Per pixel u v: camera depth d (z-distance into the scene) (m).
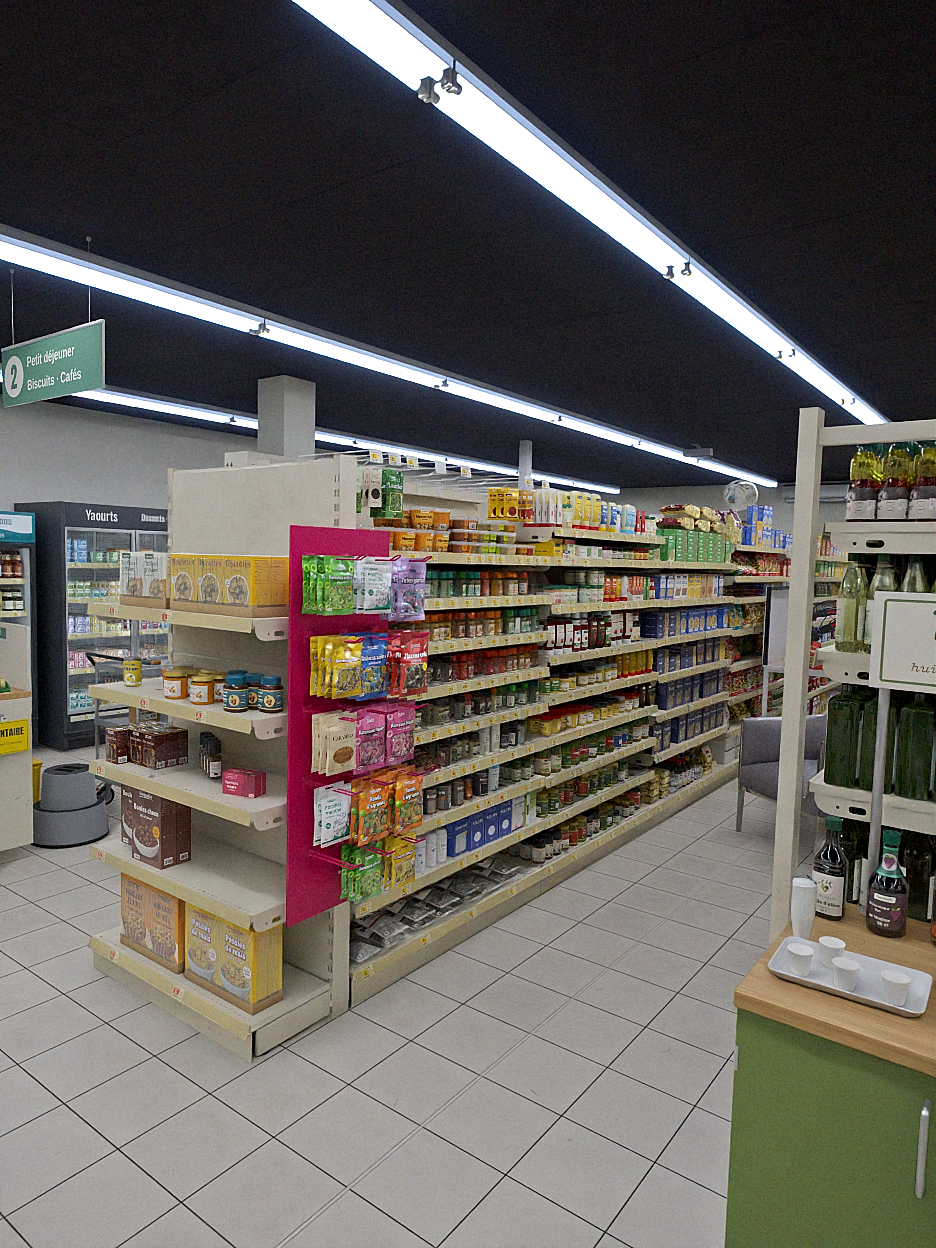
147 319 4.484
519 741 3.881
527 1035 2.844
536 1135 2.350
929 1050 1.295
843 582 1.908
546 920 3.760
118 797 5.464
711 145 2.474
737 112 2.291
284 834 3.029
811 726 5.110
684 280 3.422
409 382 5.908
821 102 2.232
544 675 3.917
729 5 1.856
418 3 1.876
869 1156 1.362
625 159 2.573
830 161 2.553
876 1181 1.358
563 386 5.901
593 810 4.620
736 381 5.598
